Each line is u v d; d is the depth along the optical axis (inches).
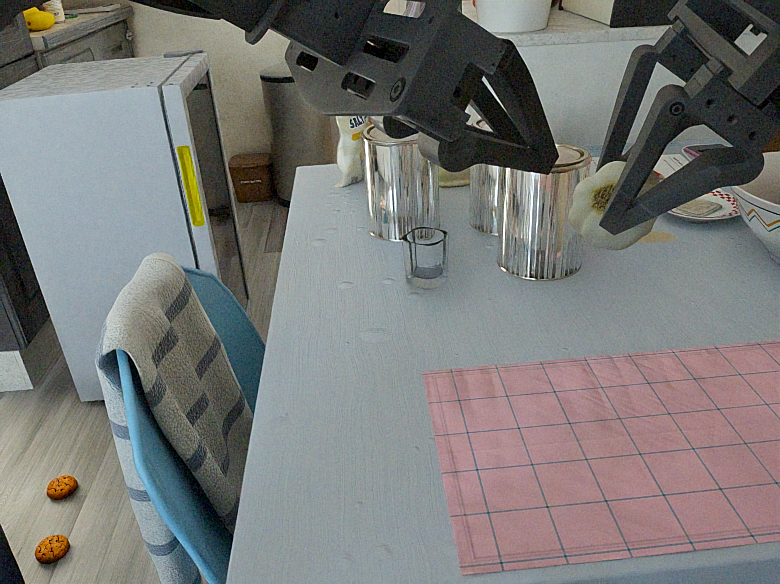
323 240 36.80
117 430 23.80
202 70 68.99
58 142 58.50
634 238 13.25
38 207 61.16
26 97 56.52
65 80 62.87
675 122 10.85
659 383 23.97
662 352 25.66
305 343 27.70
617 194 12.30
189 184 62.20
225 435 30.11
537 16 47.69
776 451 20.59
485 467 20.75
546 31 48.11
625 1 47.14
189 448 24.34
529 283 31.23
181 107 58.24
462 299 30.24
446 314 29.15
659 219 36.99
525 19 47.49
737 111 10.50
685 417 22.26
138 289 25.37
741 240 34.10
